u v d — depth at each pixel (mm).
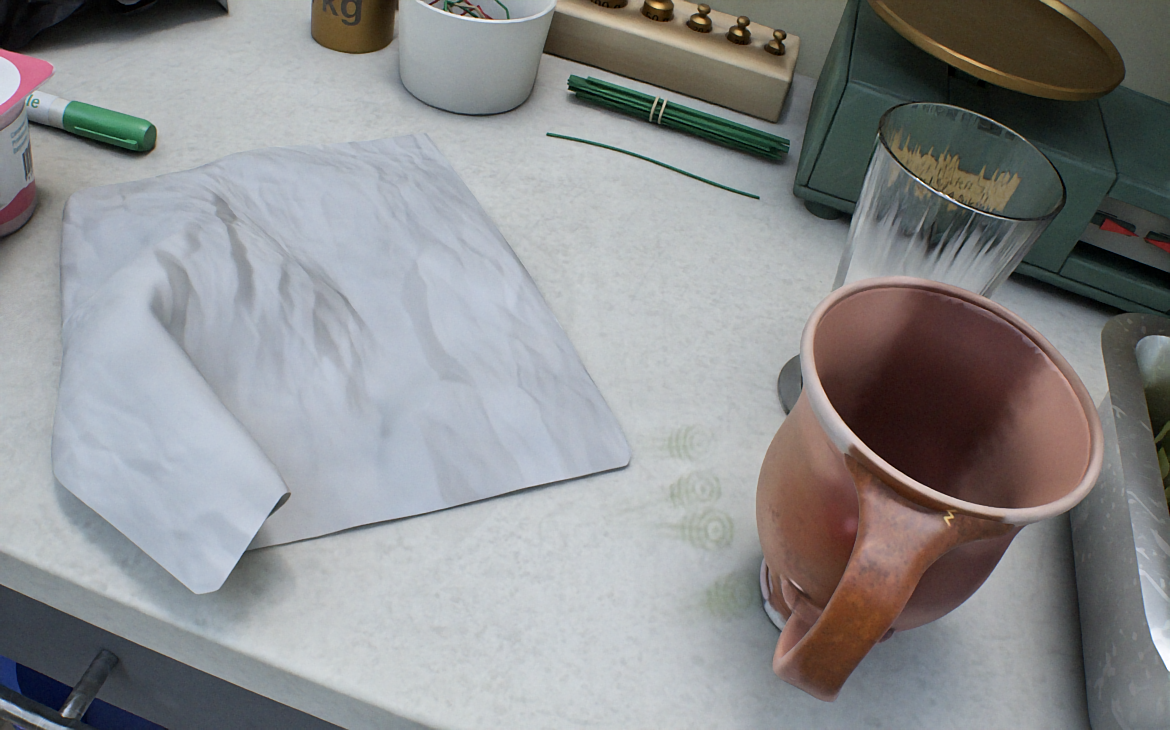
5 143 389
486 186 506
